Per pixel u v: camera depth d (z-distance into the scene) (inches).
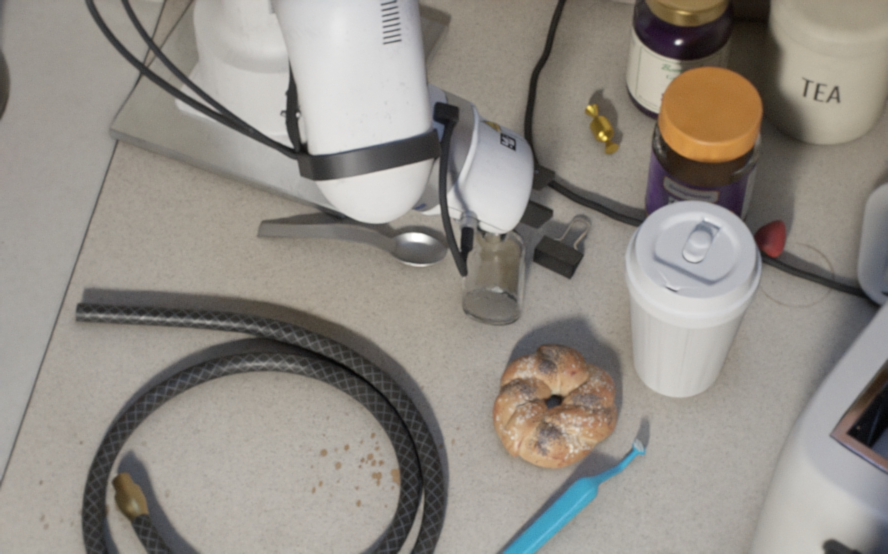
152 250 62.59
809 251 62.43
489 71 66.38
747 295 55.66
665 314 55.52
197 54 66.27
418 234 62.51
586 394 58.37
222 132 64.52
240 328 60.52
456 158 51.75
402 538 56.64
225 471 58.38
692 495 57.87
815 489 49.82
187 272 62.14
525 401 58.36
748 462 58.44
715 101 59.24
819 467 49.77
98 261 62.38
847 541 49.93
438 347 60.62
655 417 59.27
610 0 67.83
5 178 64.12
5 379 60.10
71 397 59.75
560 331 60.90
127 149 64.72
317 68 47.78
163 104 65.15
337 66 47.66
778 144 64.68
